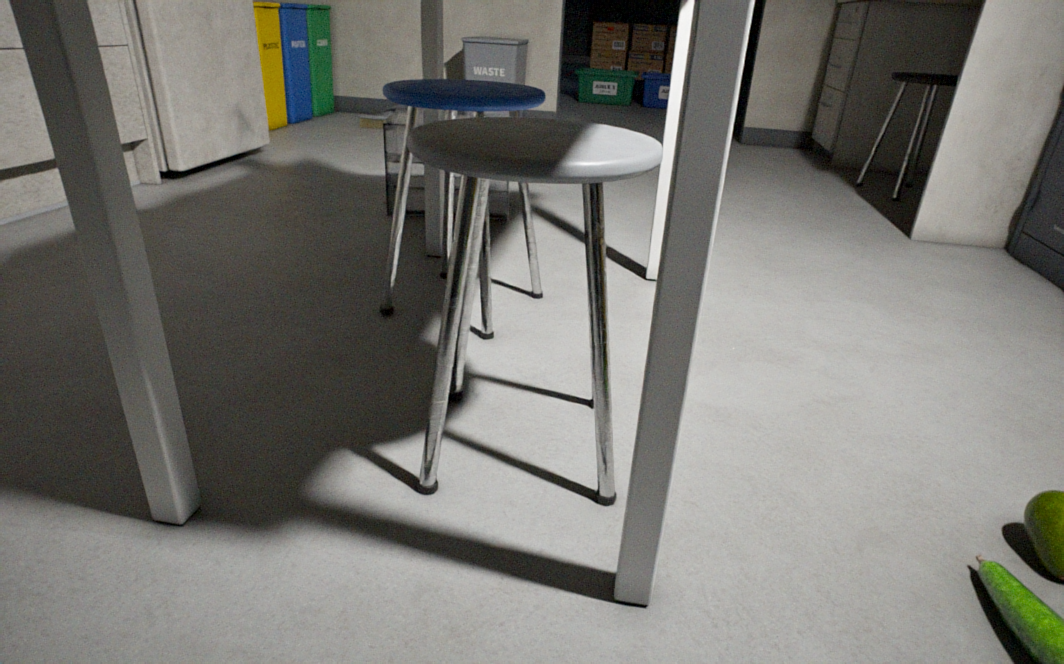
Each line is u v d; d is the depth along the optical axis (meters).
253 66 2.497
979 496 0.921
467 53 3.273
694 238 0.534
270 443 0.946
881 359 1.291
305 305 1.378
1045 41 1.780
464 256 0.763
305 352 1.195
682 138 0.502
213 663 0.630
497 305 1.429
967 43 2.781
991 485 0.945
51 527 0.778
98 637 0.650
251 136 2.540
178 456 0.761
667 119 1.443
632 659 0.658
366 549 0.772
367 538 0.788
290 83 3.292
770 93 3.401
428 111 1.523
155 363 0.706
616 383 1.153
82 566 0.728
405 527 0.808
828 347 1.327
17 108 1.679
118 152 0.622
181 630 0.661
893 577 0.775
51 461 0.885
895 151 3.003
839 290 1.621
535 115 3.646
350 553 0.765
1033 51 1.793
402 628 0.677
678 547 0.802
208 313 1.320
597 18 8.862
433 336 1.280
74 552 0.745
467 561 0.764
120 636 0.652
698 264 0.542
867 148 3.018
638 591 0.706
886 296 1.601
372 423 1.005
